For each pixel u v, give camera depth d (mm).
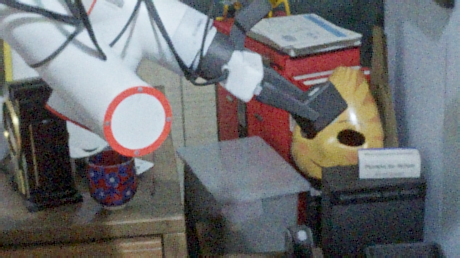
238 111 2050
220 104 2142
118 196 1499
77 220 1496
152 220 1489
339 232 1575
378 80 1721
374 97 1747
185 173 2235
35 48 976
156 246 1485
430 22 1512
